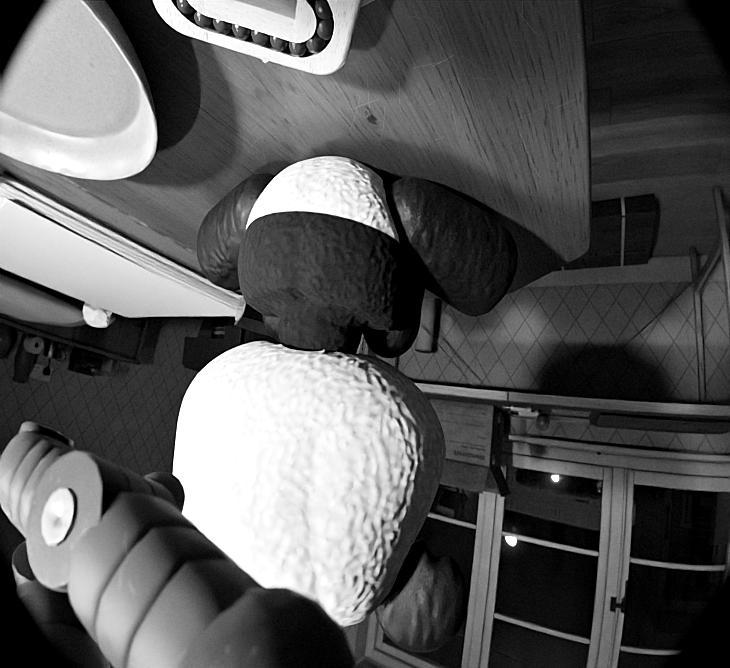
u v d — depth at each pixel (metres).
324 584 0.191
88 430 2.587
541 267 0.392
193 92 0.243
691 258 1.589
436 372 2.227
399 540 0.214
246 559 0.188
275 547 0.188
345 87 0.224
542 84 0.196
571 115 0.211
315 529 0.194
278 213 0.244
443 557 0.236
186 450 0.227
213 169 0.327
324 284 0.232
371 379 0.234
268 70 0.220
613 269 1.842
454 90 0.213
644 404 1.175
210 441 0.219
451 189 0.299
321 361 0.235
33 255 0.563
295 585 0.187
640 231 1.476
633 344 1.725
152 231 0.475
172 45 0.209
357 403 0.218
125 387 2.846
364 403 0.220
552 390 1.874
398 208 0.261
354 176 0.250
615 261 1.738
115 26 0.171
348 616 0.203
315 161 0.264
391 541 0.209
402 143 0.261
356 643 2.061
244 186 0.290
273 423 0.209
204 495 0.207
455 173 0.281
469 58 0.192
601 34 0.869
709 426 1.176
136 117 0.262
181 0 0.158
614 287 1.833
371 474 0.207
